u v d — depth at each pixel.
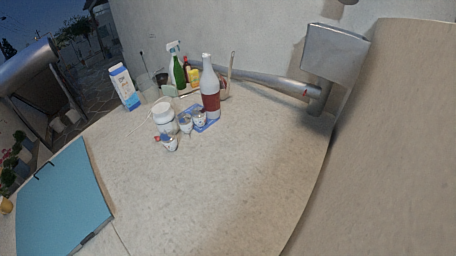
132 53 2.003
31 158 1.135
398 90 0.152
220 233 0.356
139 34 1.529
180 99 0.814
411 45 0.117
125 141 0.613
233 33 0.810
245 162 0.514
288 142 0.562
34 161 1.106
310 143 0.549
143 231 0.355
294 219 0.362
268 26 0.654
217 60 1.030
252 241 0.335
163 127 0.571
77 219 0.322
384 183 0.122
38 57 1.193
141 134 0.639
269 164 0.501
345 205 0.198
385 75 0.216
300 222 0.396
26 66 1.079
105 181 0.469
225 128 0.635
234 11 0.710
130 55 2.107
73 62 7.102
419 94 0.095
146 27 1.346
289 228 0.347
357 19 0.371
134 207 0.407
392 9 0.250
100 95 3.039
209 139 0.597
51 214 0.313
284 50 0.682
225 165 0.511
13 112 1.222
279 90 0.849
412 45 0.114
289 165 0.491
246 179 0.469
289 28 0.594
